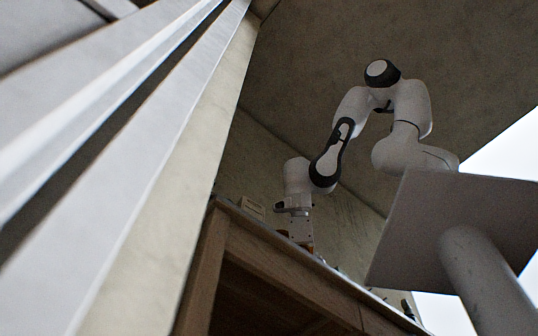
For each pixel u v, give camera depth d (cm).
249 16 181.2
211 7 119.7
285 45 225.5
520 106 239.3
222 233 78.9
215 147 75.1
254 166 207.0
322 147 261.9
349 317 90.0
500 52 221.9
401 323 102.8
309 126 253.7
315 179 113.7
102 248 35.7
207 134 76.5
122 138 48.5
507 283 64.3
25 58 39.5
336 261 196.1
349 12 214.0
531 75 228.4
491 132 249.9
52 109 34.9
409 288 88.9
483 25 214.4
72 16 51.5
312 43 224.2
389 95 123.2
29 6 46.3
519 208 74.9
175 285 46.0
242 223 86.0
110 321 37.8
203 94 88.0
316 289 88.8
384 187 277.7
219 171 179.9
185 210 56.5
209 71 83.6
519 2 207.1
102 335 36.4
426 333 105.3
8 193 32.7
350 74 233.2
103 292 39.4
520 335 56.5
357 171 271.2
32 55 40.5
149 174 47.3
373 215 279.5
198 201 60.0
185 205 57.3
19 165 35.3
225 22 120.7
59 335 28.3
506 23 213.2
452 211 76.1
